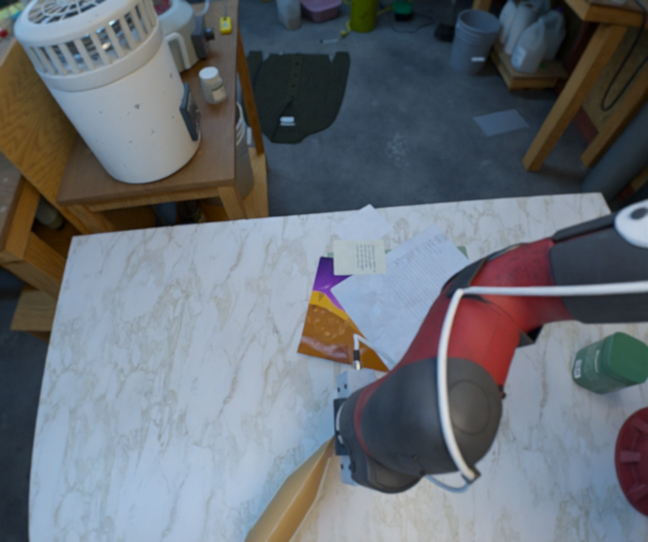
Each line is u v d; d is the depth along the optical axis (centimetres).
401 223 81.5
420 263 76.8
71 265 76.9
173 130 71.1
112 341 69.4
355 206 173.1
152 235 80.2
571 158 187.9
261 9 253.0
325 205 173.3
